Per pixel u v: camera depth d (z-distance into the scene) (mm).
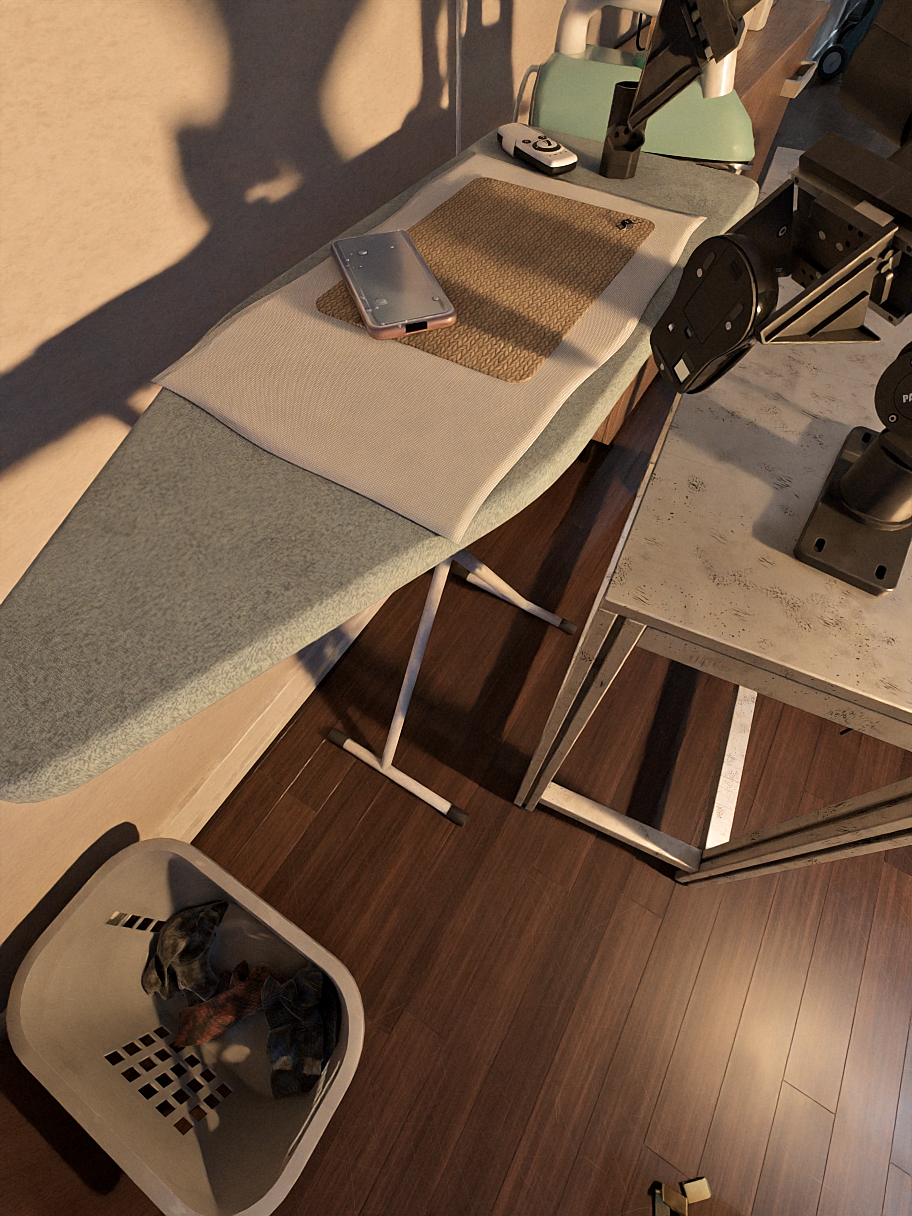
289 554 338
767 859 731
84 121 439
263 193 602
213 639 307
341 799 1111
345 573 331
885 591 425
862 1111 866
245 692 1040
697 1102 871
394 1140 846
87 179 459
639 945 981
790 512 477
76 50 416
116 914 981
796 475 500
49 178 437
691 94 627
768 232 351
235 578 329
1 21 376
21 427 501
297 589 325
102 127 451
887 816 520
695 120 638
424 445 387
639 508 479
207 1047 900
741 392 561
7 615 315
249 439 389
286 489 366
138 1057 791
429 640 1302
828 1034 916
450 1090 877
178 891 939
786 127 2923
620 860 1054
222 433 395
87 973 827
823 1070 892
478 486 366
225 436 393
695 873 932
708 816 979
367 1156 837
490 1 767
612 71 640
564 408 410
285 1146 716
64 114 427
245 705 1062
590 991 946
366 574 332
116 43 434
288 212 641
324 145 641
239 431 394
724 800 979
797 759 1157
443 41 726
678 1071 890
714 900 1019
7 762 271
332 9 575
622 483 1569
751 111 1103
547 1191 818
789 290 661
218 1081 844
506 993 944
